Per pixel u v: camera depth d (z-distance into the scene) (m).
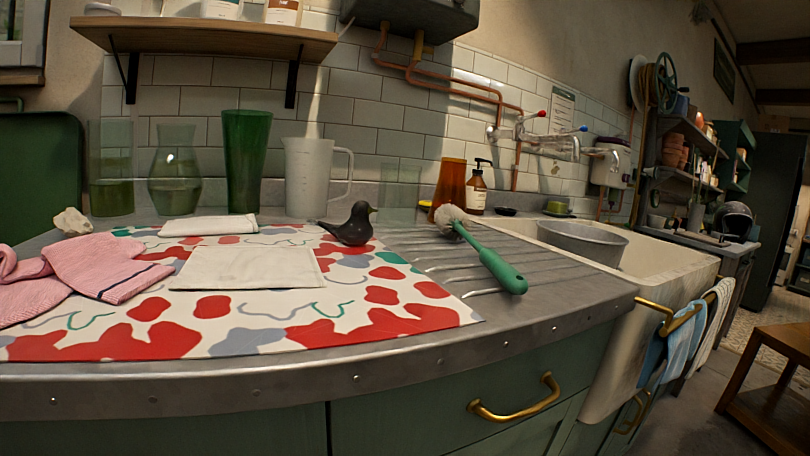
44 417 0.128
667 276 0.479
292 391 0.209
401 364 0.244
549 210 1.146
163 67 0.584
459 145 0.990
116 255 0.293
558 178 1.231
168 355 0.182
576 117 1.201
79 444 0.162
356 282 0.358
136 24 0.410
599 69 1.220
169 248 0.385
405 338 0.259
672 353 0.404
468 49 0.915
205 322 0.232
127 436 0.181
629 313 0.446
